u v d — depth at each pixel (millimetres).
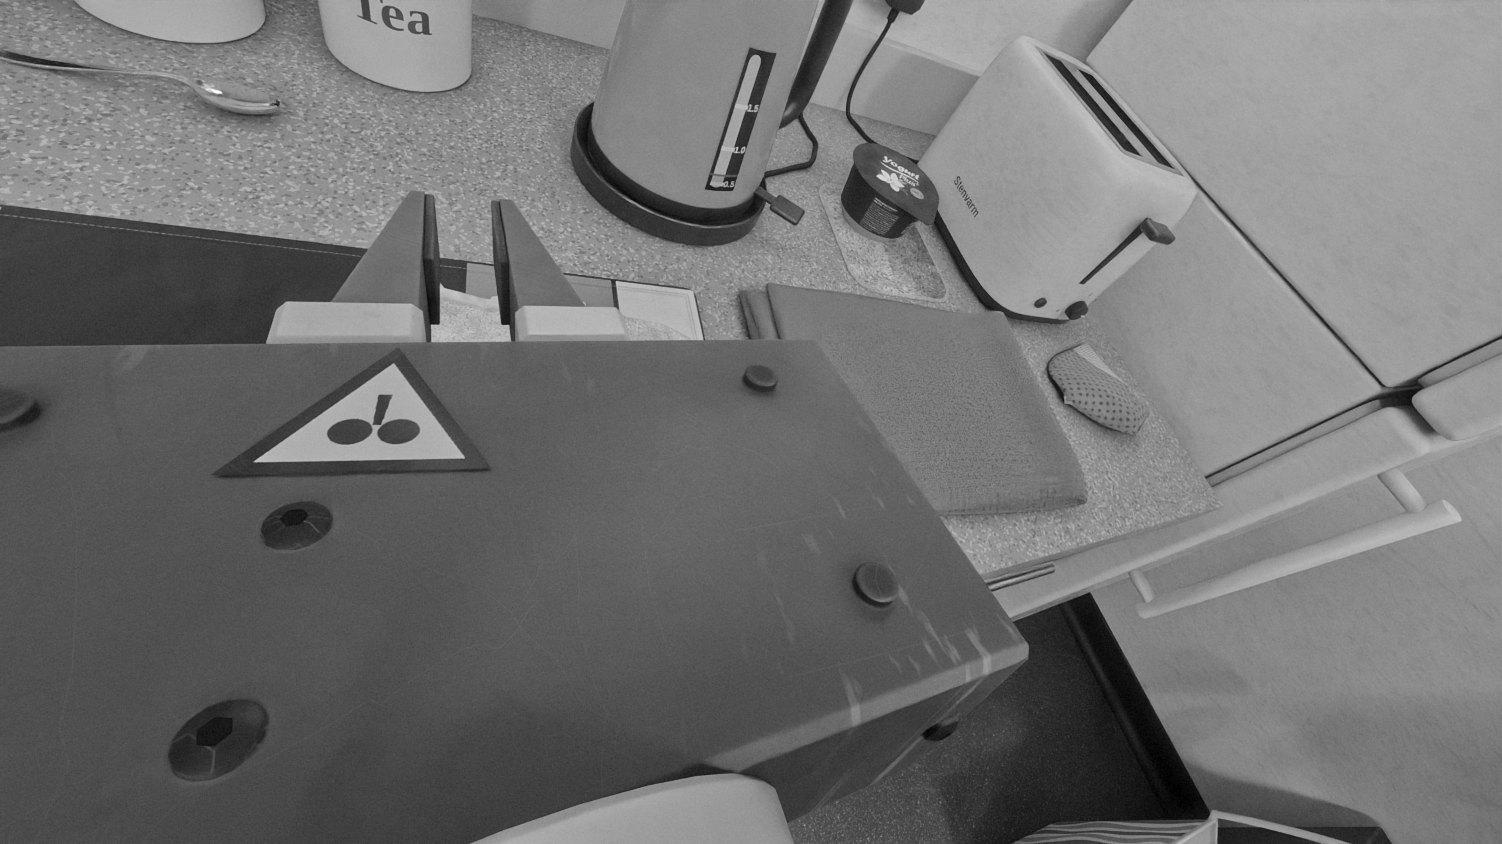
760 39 397
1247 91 628
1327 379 582
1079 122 548
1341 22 560
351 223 380
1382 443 549
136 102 364
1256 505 638
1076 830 1212
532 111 517
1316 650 1215
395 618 57
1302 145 590
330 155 402
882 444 99
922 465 446
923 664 70
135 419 65
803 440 94
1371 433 556
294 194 374
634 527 73
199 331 304
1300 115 590
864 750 75
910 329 536
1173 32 688
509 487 72
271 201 365
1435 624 1065
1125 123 630
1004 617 79
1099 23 815
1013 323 664
